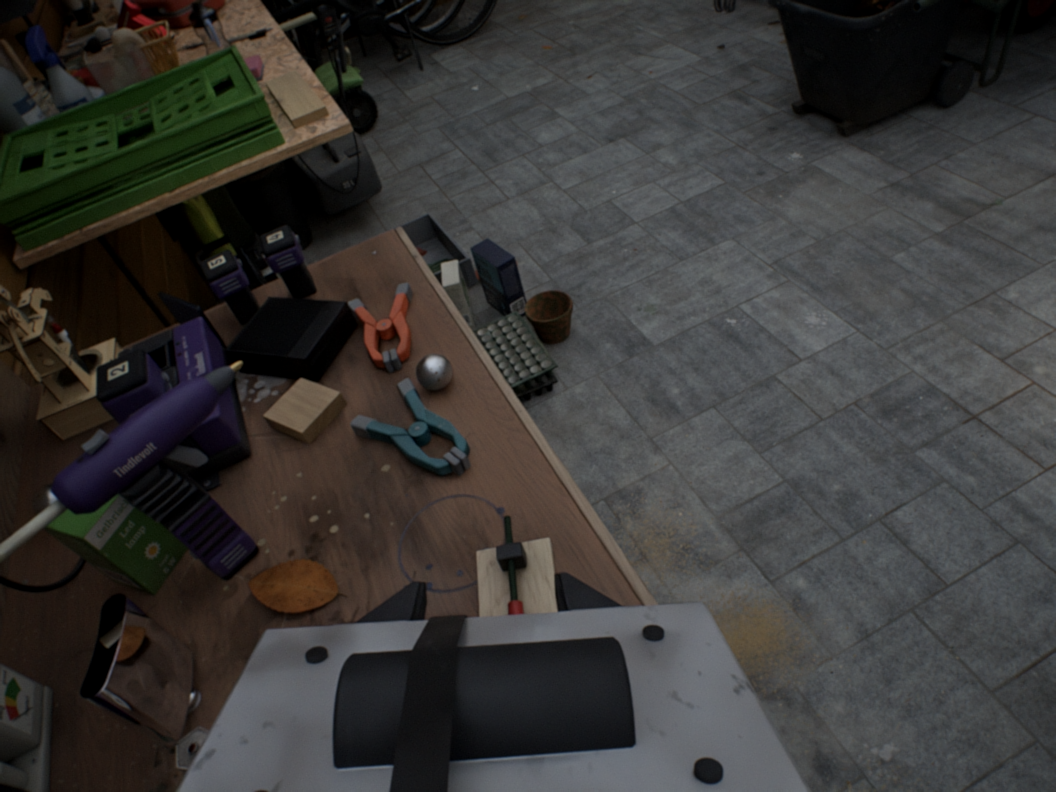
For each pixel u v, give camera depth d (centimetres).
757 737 15.1
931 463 163.1
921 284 203.3
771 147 269.2
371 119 349.5
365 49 441.6
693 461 177.2
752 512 164.0
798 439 175.2
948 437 166.9
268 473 77.6
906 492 159.4
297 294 98.6
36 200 111.0
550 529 65.5
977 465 160.3
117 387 70.1
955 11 239.3
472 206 282.7
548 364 199.7
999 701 127.1
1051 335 181.3
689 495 170.6
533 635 19.2
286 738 15.5
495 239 263.1
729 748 14.8
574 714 15.0
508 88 355.2
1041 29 291.9
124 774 57.2
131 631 54.4
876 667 135.4
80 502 54.6
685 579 156.0
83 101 136.7
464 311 224.8
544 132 314.2
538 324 208.6
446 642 16.7
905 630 138.9
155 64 163.1
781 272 219.0
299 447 79.4
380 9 382.4
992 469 158.9
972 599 140.3
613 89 330.6
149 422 57.2
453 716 14.9
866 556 151.1
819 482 165.8
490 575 62.0
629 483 176.5
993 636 134.7
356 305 92.5
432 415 76.1
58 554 75.6
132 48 158.5
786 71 309.4
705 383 194.0
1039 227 209.9
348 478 74.8
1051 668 128.8
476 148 316.7
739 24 354.0
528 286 239.5
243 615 65.6
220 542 65.6
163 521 61.5
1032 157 233.6
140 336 164.0
